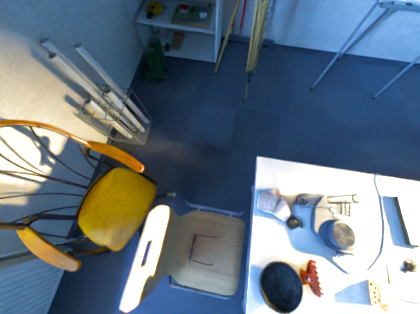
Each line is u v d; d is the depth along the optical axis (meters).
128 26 1.634
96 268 1.284
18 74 0.851
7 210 0.894
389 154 1.672
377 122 1.796
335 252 0.707
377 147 1.695
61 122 1.114
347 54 2.054
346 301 0.651
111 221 0.956
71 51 1.107
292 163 0.838
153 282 0.746
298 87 1.930
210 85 1.907
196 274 0.907
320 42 1.977
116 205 0.987
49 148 1.062
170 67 1.983
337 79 1.985
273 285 0.652
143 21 1.660
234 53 2.086
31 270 0.940
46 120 1.019
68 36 1.072
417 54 1.933
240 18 1.869
